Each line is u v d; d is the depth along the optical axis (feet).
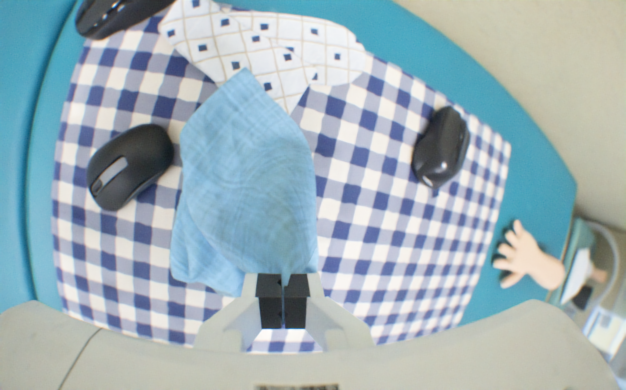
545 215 1.465
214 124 0.607
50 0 0.325
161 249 0.651
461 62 0.907
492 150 1.045
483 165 1.031
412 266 0.962
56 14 0.371
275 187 0.458
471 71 0.935
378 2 0.743
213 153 0.617
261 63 0.646
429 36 0.833
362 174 0.819
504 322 0.173
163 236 0.649
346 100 0.762
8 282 0.407
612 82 0.489
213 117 0.598
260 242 0.376
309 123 0.738
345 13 0.714
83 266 0.562
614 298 3.004
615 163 1.091
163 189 0.632
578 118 1.027
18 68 0.341
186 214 0.610
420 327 1.067
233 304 0.245
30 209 0.462
